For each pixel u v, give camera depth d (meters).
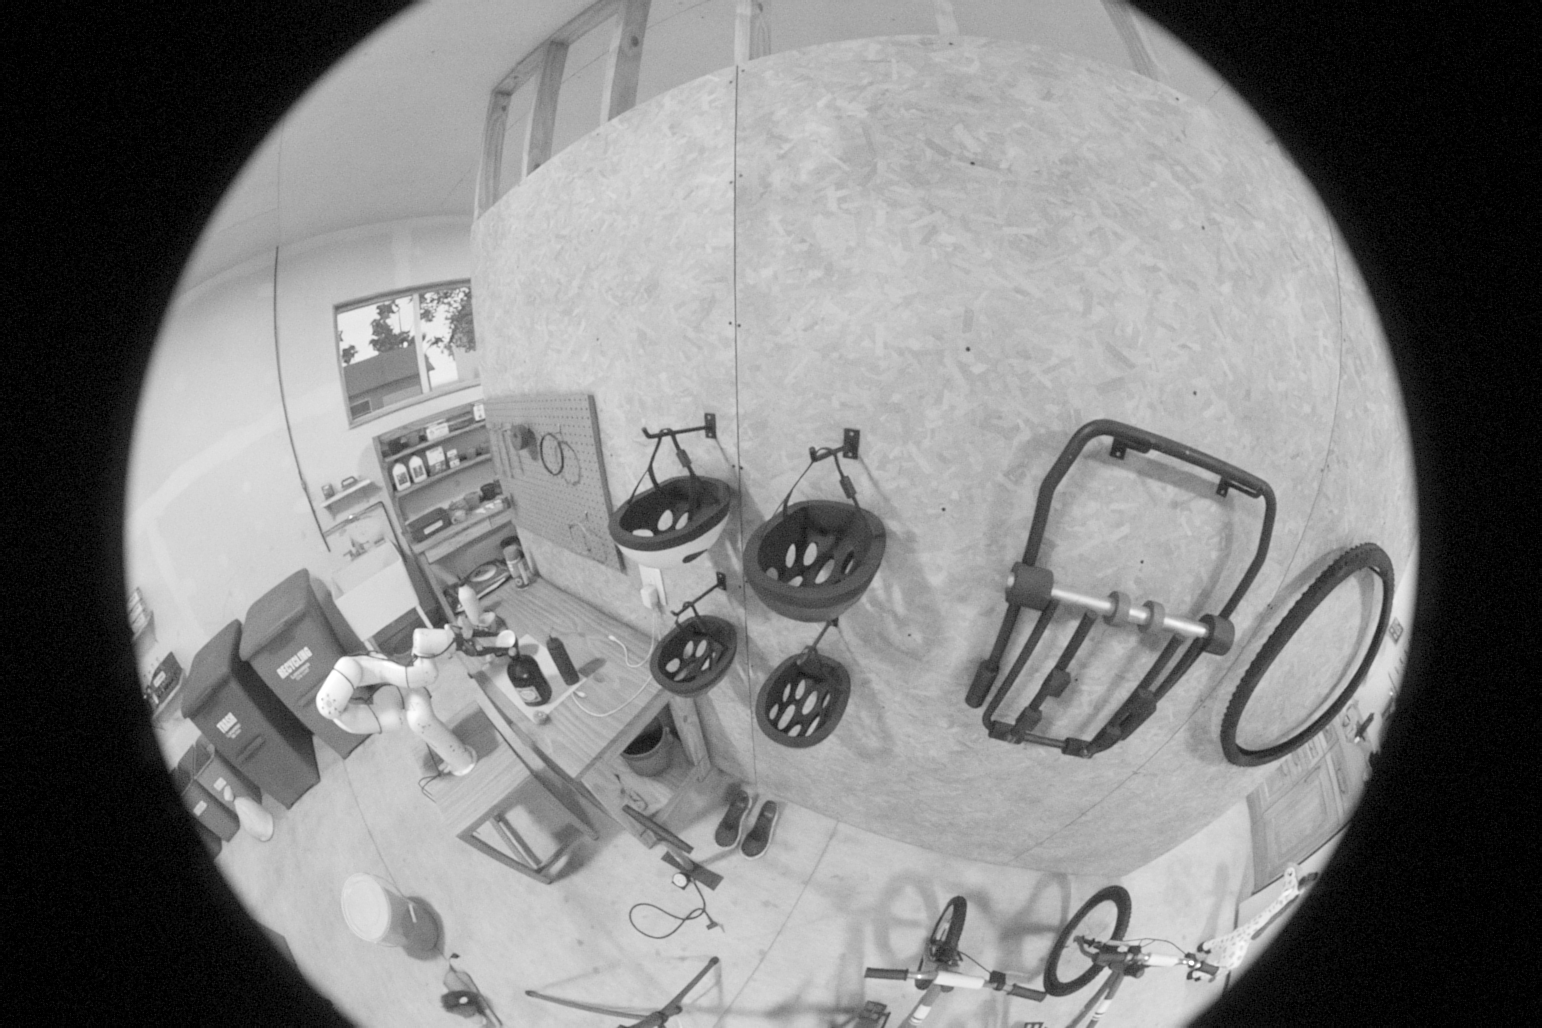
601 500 1.028
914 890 1.043
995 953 0.689
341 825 0.722
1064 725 0.663
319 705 0.434
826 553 0.700
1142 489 0.422
